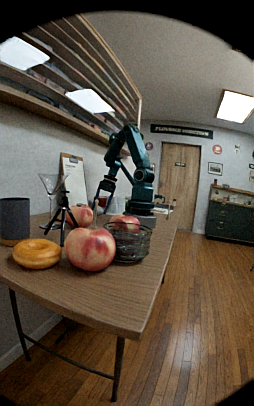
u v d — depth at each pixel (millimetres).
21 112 613
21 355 744
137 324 213
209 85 1994
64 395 553
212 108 2762
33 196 808
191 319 1230
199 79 1916
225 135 3588
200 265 2309
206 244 3313
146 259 437
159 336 1060
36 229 587
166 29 1036
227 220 3438
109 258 333
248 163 3492
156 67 1870
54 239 512
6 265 318
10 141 611
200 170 3964
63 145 938
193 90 2301
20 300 784
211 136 3717
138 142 760
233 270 2141
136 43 1383
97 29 1145
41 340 909
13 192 689
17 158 670
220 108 2644
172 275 2002
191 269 2177
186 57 1477
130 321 219
